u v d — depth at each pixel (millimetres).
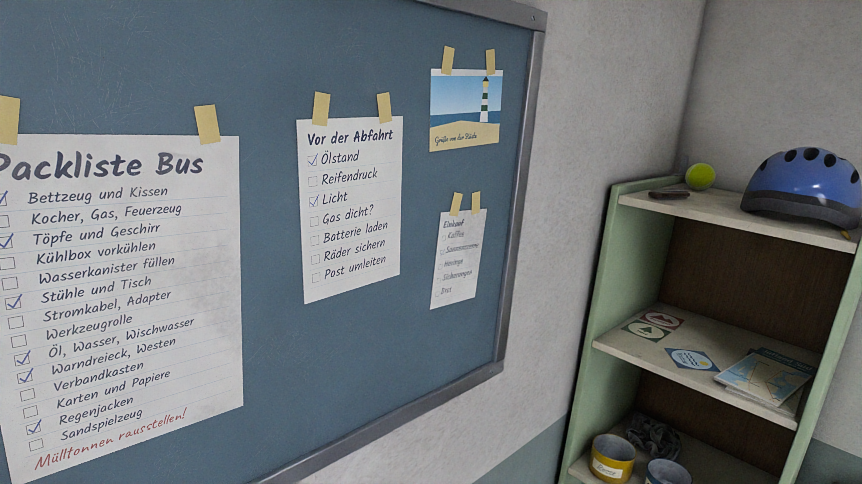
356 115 571
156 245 452
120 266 434
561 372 1165
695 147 1301
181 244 468
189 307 488
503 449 1058
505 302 883
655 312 1340
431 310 756
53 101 372
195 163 458
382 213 636
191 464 534
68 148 386
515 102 772
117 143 409
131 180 424
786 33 1122
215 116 460
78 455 447
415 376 769
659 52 1108
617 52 974
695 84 1276
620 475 1205
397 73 597
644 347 1140
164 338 478
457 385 842
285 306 569
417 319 738
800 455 890
